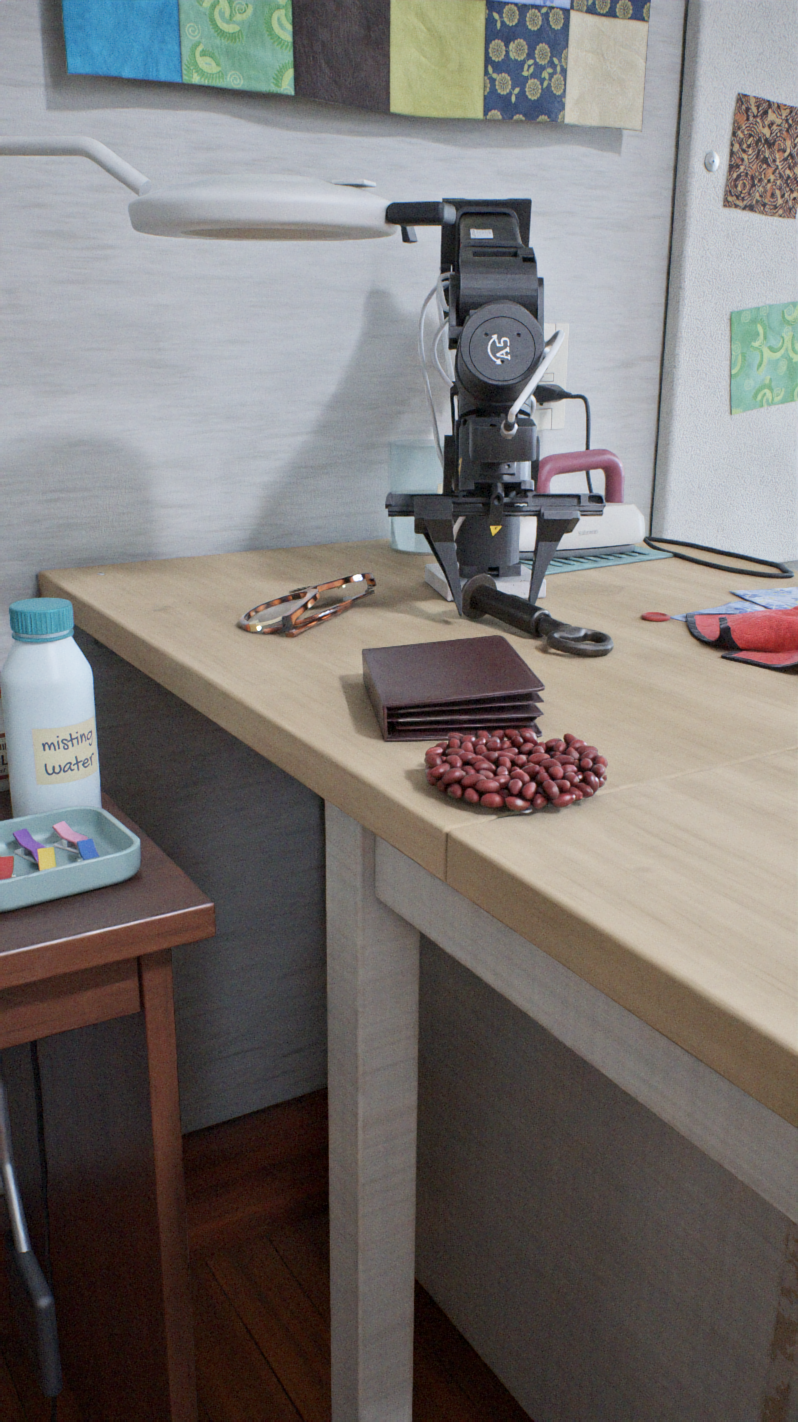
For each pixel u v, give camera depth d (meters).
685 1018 0.458
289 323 1.251
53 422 1.158
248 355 1.238
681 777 0.657
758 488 1.608
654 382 1.512
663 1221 0.979
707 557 1.267
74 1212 1.041
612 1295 1.056
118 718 1.273
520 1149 1.151
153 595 1.074
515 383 0.893
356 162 1.240
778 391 1.578
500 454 0.880
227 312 1.215
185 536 1.256
